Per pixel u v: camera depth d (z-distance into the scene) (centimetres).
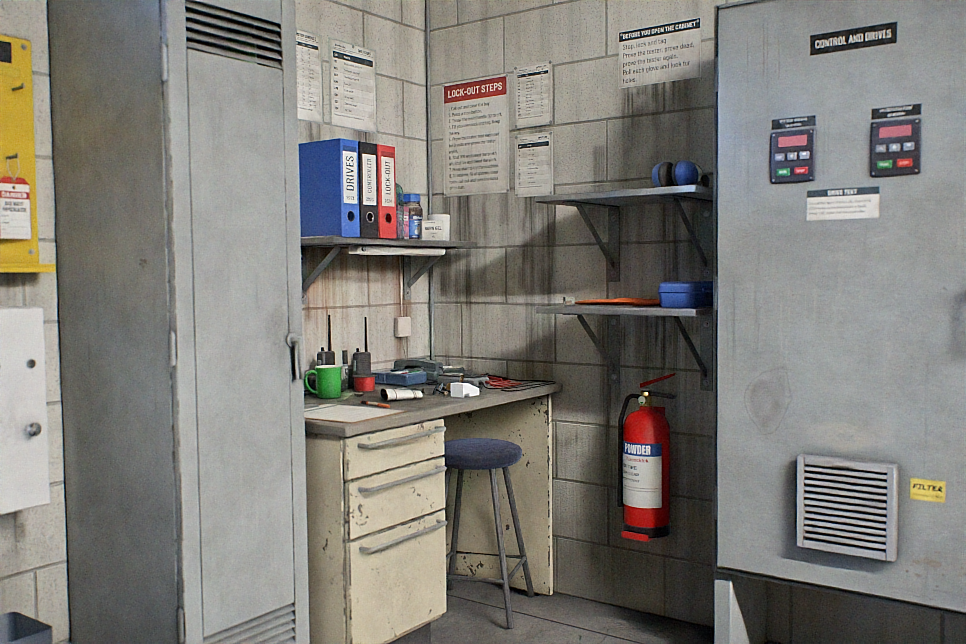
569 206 310.7
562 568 319.6
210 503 209.3
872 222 220.7
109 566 220.6
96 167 215.4
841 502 226.3
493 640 280.8
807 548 233.8
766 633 274.6
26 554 224.1
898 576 221.2
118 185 210.5
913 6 213.1
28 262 221.6
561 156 311.5
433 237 317.0
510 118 323.0
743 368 241.4
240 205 214.3
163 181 200.4
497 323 330.7
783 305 234.3
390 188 289.3
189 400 204.0
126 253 210.0
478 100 330.2
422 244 304.6
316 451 235.8
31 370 208.6
